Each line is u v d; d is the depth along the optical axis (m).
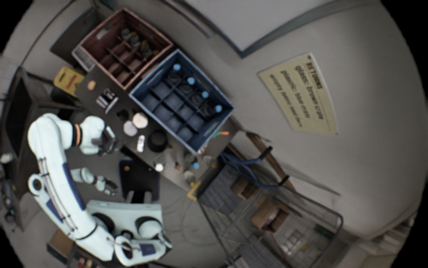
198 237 2.060
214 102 0.735
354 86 0.159
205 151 0.900
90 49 0.402
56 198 0.126
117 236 0.244
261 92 0.476
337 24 0.094
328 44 0.148
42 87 0.519
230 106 0.636
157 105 0.670
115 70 0.548
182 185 0.879
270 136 0.718
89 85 0.545
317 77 0.238
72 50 0.756
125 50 0.594
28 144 0.399
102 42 0.443
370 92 0.124
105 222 0.531
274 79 0.368
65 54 0.691
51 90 0.804
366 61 0.092
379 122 0.131
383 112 0.108
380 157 0.161
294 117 0.436
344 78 0.172
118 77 0.627
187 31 0.422
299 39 0.196
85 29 0.694
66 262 0.511
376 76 0.087
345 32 0.092
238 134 1.115
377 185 0.198
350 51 0.113
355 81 0.149
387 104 0.087
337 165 0.395
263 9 0.180
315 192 0.790
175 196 1.796
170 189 1.756
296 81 0.306
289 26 0.176
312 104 0.319
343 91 0.197
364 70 0.109
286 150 0.696
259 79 0.423
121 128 0.694
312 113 0.346
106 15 0.583
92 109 0.606
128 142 0.721
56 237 0.660
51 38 0.343
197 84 0.679
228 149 1.971
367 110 0.156
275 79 0.364
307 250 1.545
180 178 0.867
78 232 0.139
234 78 0.523
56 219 0.253
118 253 0.197
